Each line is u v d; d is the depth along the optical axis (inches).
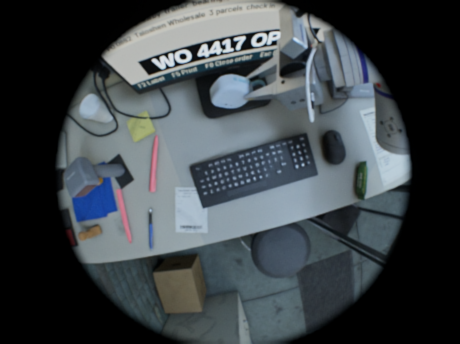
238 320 39.43
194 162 18.76
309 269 53.33
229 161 17.88
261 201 18.59
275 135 18.87
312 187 18.65
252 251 30.20
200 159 18.77
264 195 18.62
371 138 18.83
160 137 18.87
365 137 18.87
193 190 18.60
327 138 17.93
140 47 9.56
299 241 29.88
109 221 18.50
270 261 29.74
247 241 53.93
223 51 12.32
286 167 18.15
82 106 15.76
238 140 18.85
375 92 8.32
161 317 41.66
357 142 18.85
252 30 10.69
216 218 18.53
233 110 18.46
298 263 29.72
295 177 18.19
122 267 35.31
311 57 7.63
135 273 38.97
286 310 52.91
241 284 53.36
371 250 22.21
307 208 18.56
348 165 18.74
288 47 6.70
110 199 18.52
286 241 29.88
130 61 10.47
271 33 11.27
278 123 18.93
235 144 18.84
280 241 29.89
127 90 19.11
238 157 18.03
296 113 18.97
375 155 18.75
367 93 18.24
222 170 18.03
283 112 18.97
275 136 18.87
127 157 18.79
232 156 18.01
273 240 29.89
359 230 53.98
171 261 50.20
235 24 9.85
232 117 18.95
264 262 29.74
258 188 18.15
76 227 18.45
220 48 11.91
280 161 18.12
